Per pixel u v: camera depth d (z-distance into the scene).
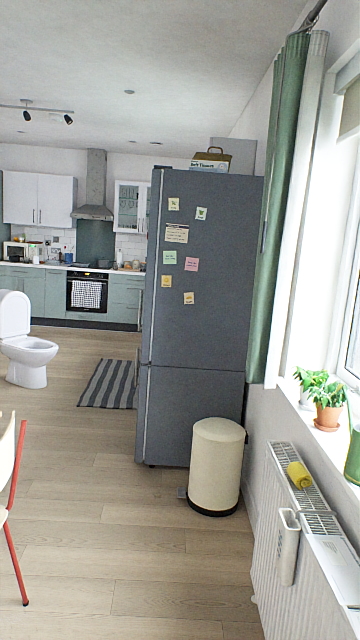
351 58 1.563
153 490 2.593
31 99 4.013
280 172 1.648
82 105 4.071
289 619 1.277
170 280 2.564
